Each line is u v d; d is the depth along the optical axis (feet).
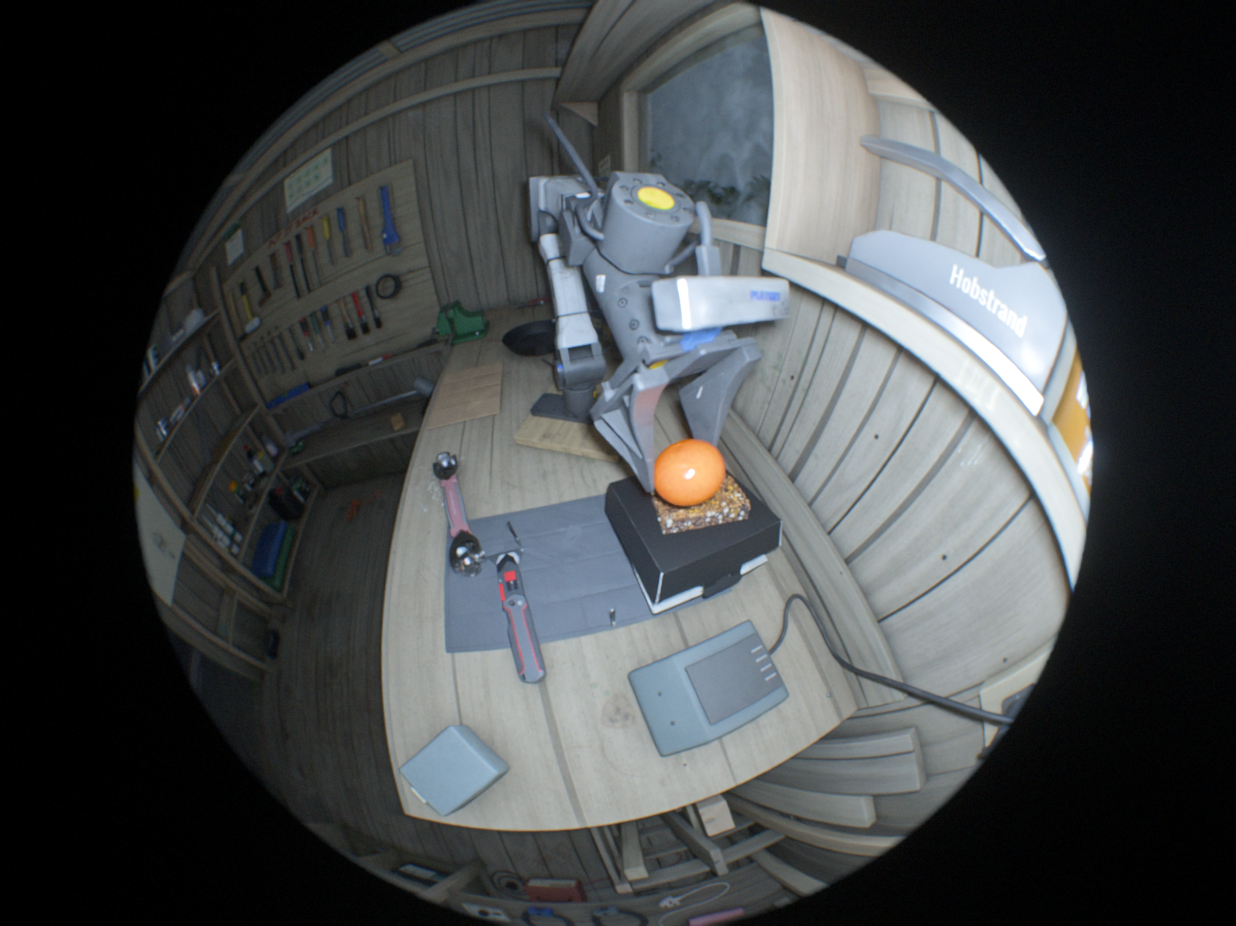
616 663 0.994
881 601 0.740
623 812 0.553
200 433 1.712
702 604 1.150
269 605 2.910
